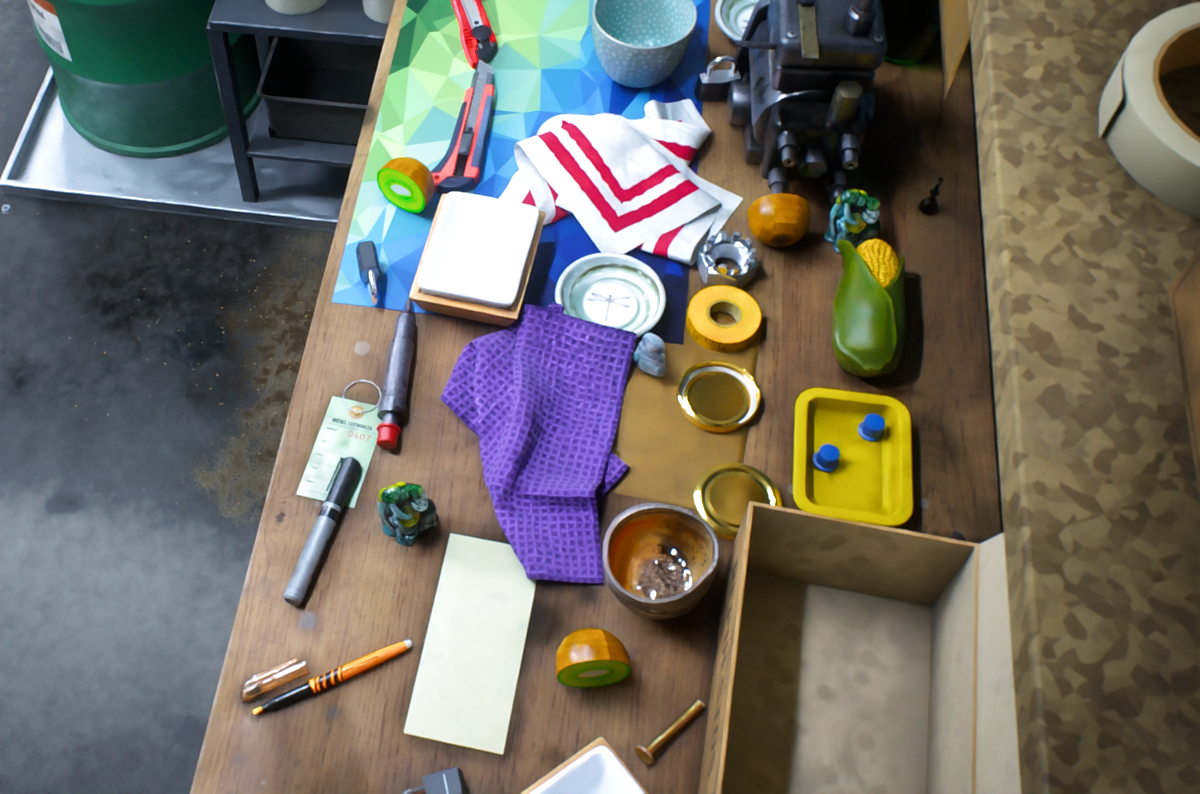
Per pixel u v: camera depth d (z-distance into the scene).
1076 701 0.424
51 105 2.658
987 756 0.913
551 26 1.488
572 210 1.323
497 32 1.487
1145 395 0.482
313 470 1.200
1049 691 0.426
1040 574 0.447
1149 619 0.437
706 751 1.025
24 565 2.122
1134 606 0.440
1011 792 0.879
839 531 1.036
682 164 1.353
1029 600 0.444
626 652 1.056
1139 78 0.532
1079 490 0.463
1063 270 0.513
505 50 1.471
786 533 1.058
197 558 2.114
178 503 2.169
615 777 0.999
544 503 1.162
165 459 2.214
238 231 2.467
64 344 2.349
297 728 1.075
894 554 1.045
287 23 2.114
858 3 1.206
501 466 1.166
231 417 2.251
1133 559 0.448
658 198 1.332
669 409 1.217
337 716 1.078
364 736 1.068
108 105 2.473
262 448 2.216
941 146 1.368
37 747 1.963
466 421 1.213
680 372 1.237
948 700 1.005
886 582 1.085
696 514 1.095
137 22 2.298
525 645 1.103
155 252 2.450
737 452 1.189
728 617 1.039
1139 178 0.532
